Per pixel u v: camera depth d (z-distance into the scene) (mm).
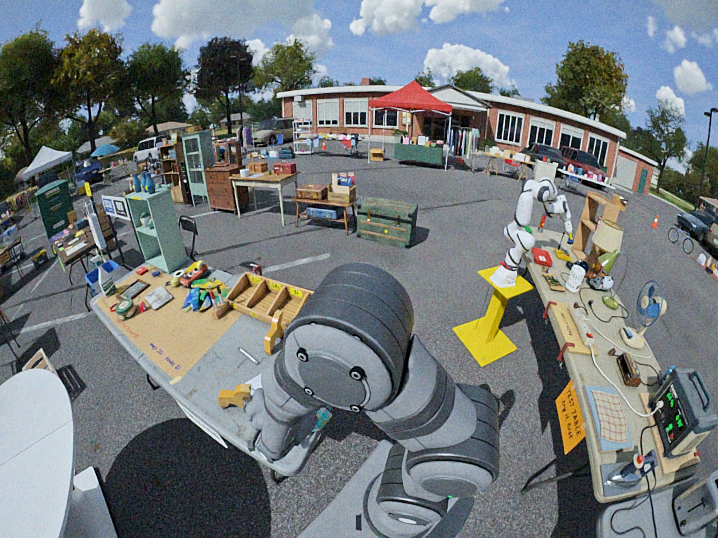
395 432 210
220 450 1188
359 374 160
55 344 1467
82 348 1561
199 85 28991
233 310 1210
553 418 1273
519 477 1006
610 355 839
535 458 1076
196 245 3484
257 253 3286
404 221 3301
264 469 1136
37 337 1425
